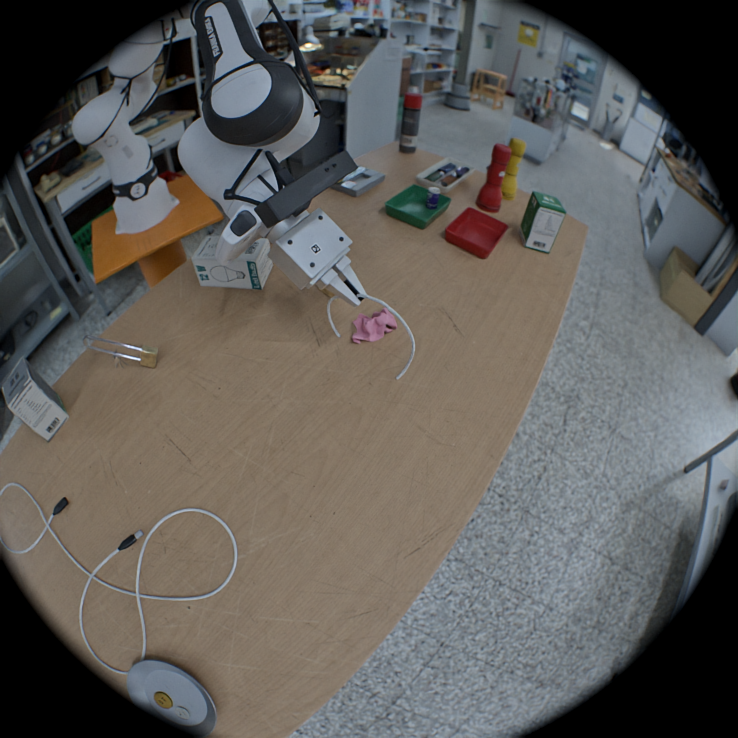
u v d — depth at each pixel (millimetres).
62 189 1037
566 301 617
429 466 440
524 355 540
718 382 1611
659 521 1145
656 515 1165
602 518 1192
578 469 1323
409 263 644
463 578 1099
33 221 1361
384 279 617
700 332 1843
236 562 362
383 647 957
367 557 377
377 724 765
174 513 385
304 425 466
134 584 327
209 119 265
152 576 338
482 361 530
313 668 296
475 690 834
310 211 731
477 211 717
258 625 322
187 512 391
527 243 689
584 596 1009
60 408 421
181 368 506
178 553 361
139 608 305
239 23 221
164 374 499
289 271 418
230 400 481
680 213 1764
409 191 762
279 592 348
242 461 434
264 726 240
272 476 426
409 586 357
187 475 418
